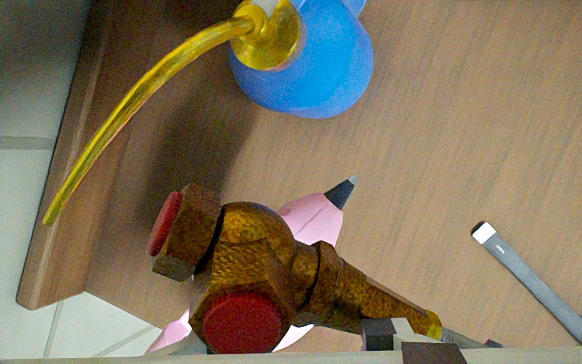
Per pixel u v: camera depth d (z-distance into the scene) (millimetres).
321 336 398
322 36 299
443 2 360
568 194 342
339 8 309
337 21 306
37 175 392
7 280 401
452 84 361
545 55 342
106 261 455
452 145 363
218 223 167
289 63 289
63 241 411
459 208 363
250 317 146
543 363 120
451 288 367
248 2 285
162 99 431
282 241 168
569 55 338
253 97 329
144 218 441
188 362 127
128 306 450
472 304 363
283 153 401
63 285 430
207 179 421
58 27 362
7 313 414
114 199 449
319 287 172
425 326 191
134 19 397
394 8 371
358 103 381
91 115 390
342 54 308
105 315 547
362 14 378
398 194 376
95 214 436
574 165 340
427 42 365
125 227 447
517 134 350
